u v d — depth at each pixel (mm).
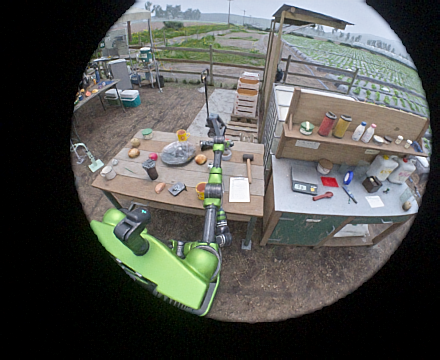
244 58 9144
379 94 5729
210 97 4365
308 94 1105
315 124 1253
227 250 1550
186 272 472
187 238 1589
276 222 1240
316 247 1595
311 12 1682
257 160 1503
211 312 1092
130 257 468
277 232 1363
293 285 1341
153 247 515
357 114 1169
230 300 1201
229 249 1560
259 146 1672
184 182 1221
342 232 1619
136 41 11000
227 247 1574
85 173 1968
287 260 1526
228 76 4939
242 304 1184
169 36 15500
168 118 3335
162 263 480
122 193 1064
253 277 1378
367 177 1280
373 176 1296
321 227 1268
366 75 8845
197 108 3806
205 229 730
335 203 1157
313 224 1235
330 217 1153
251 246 1609
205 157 1395
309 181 1227
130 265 446
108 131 2773
